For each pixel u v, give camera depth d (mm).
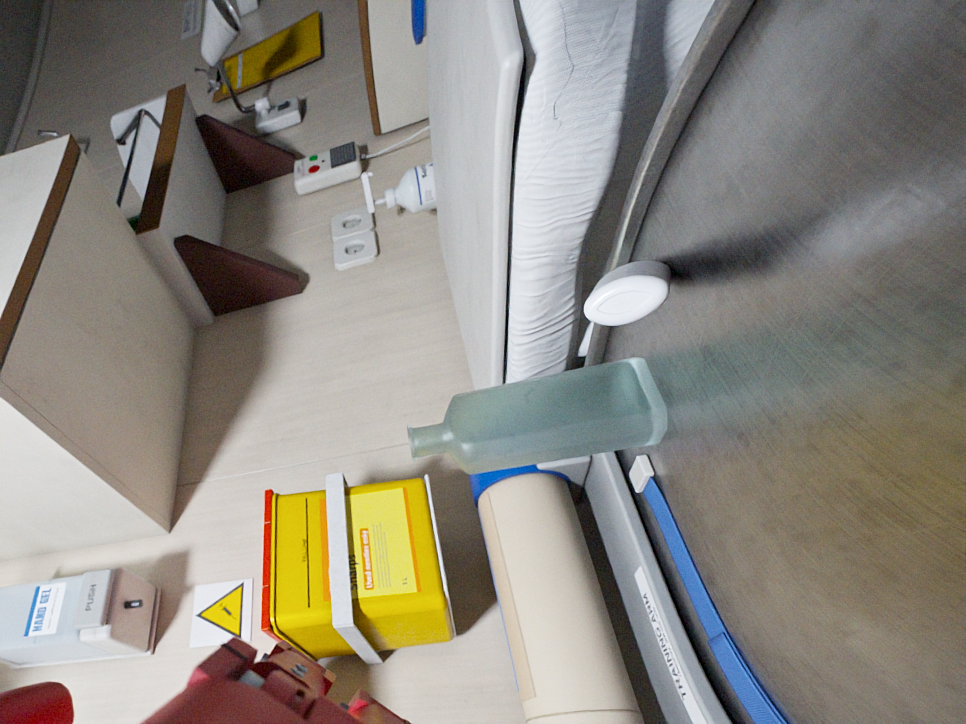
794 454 261
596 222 388
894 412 225
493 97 339
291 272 987
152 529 801
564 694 421
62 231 680
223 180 1242
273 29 1641
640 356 395
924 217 219
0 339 549
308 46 1482
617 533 468
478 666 593
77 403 653
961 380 211
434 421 772
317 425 836
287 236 1111
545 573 468
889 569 239
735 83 292
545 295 441
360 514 546
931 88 225
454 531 679
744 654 332
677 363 343
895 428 225
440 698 589
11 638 756
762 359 270
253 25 1697
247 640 689
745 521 301
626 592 470
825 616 269
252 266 954
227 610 720
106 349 735
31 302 602
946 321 213
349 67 1394
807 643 284
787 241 256
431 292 904
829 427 244
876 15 245
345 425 819
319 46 1462
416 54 1068
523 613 468
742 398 286
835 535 252
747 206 276
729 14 291
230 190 1263
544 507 499
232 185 1253
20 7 2133
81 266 709
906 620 242
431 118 692
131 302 824
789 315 255
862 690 270
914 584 235
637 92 370
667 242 336
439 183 721
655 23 358
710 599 354
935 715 251
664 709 430
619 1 336
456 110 485
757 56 284
